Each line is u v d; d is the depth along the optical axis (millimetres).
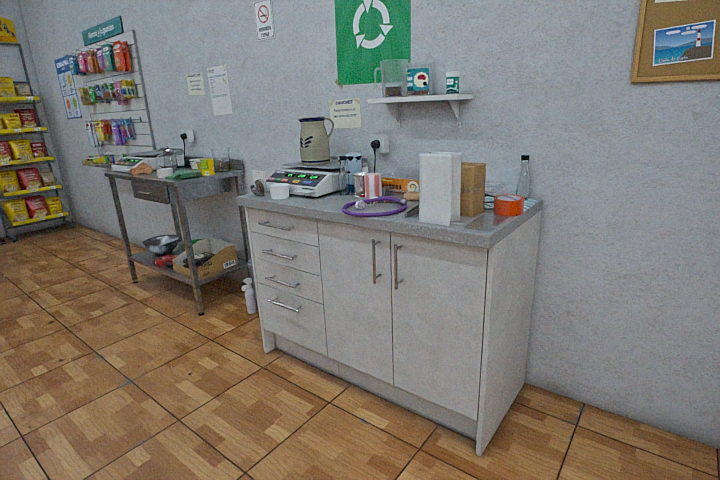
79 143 4295
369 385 1820
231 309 2654
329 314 1754
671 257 1369
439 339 1430
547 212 1581
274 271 1911
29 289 3091
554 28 1397
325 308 1760
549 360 1739
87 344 2298
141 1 2878
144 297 2880
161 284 3091
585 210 1496
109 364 2102
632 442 1485
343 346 1755
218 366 2057
